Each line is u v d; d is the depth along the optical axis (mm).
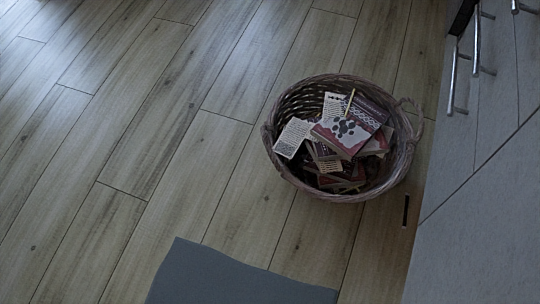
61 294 885
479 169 554
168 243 961
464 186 600
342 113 983
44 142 1112
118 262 933
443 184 728
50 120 1154
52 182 1043
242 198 1025
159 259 940
